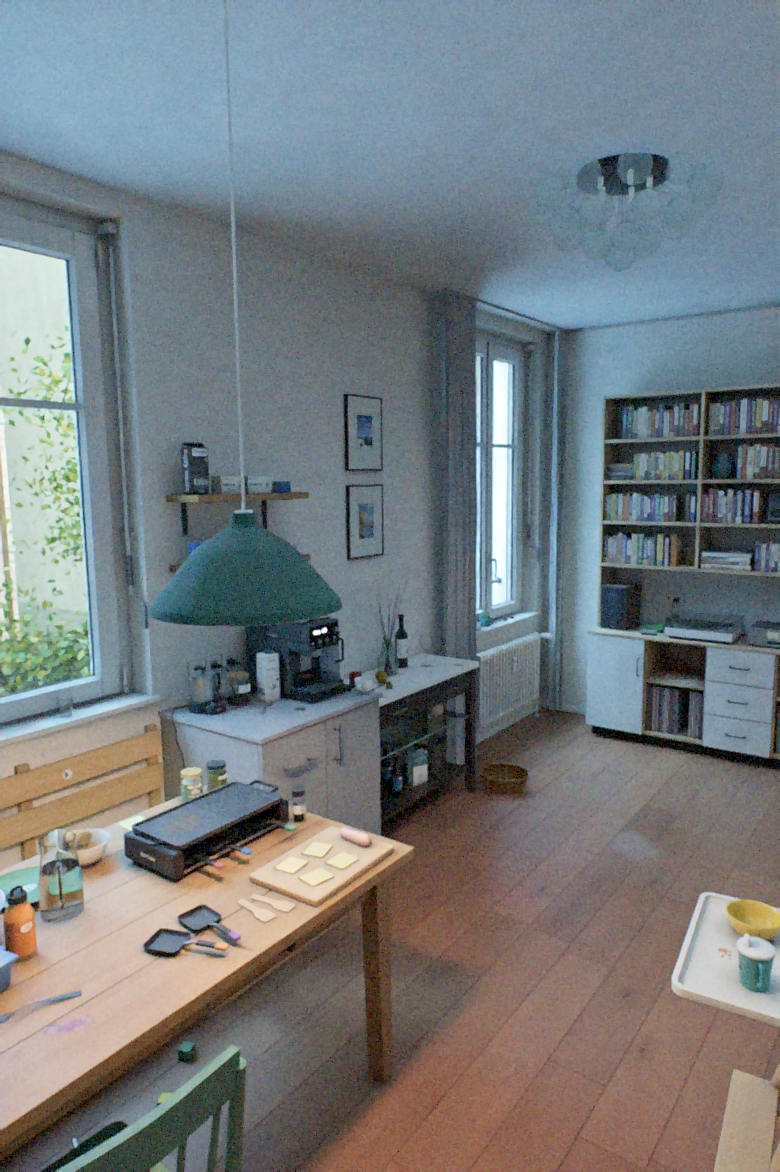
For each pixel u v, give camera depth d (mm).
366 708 3340
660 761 4998
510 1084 2357
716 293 4597
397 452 4386
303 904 1995
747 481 4854
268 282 3498
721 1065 2422
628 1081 2363
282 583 1498
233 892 2057
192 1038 2568
